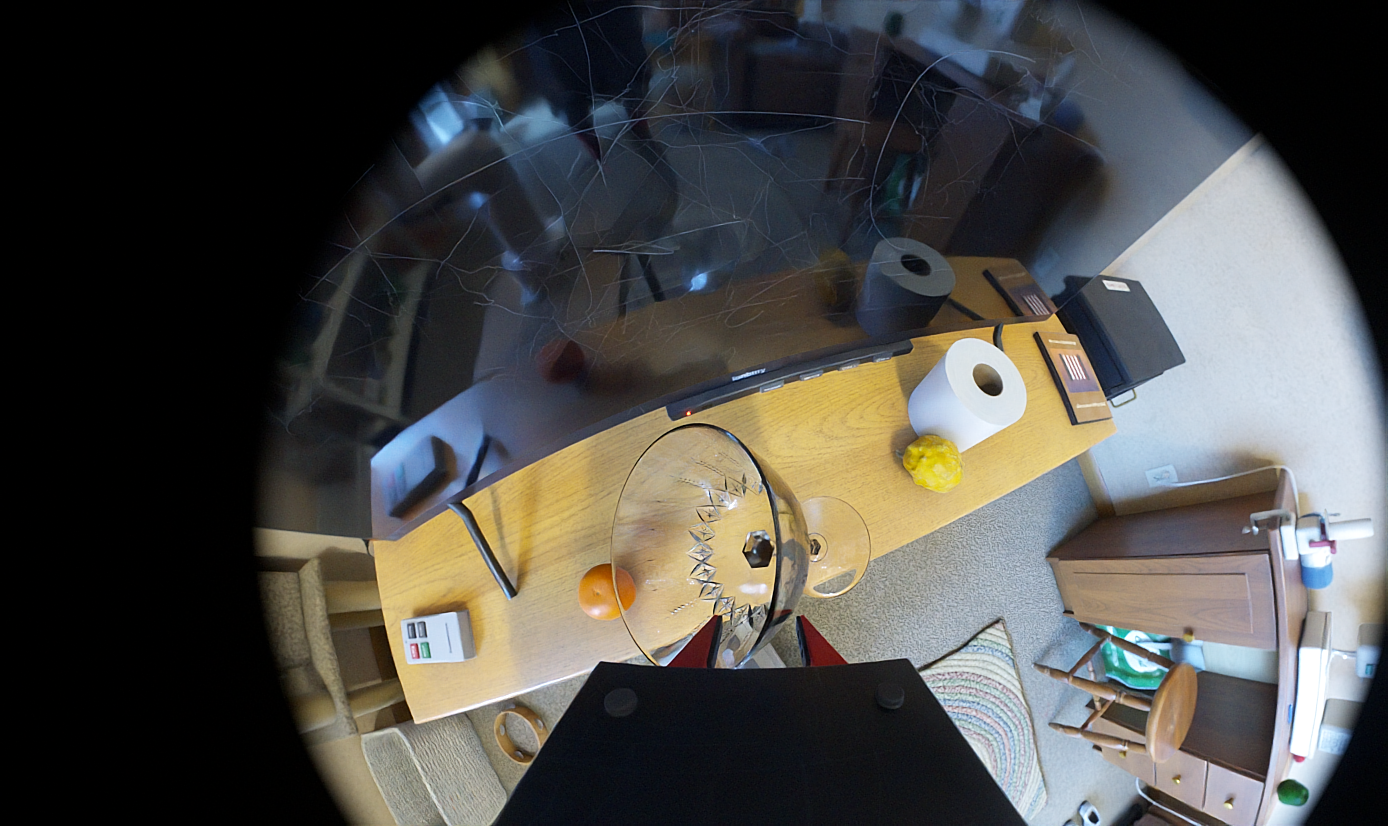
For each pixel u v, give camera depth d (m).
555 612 0.266
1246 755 0.341
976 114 0.087
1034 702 0.917
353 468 0.093
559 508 0.285
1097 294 0.477
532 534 0.274
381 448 0.103
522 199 0.064
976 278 0.236
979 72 0.064
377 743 0.327
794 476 0.336
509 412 0.161
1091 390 0.439
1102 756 0.930
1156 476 0.813
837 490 0.341
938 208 0.149
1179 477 0.733
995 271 0.231
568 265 0.102
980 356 0.290
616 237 0.102
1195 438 0.645
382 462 0.110
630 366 0.191
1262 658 0.471
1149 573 0.611
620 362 0.182
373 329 0.056
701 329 0.191
